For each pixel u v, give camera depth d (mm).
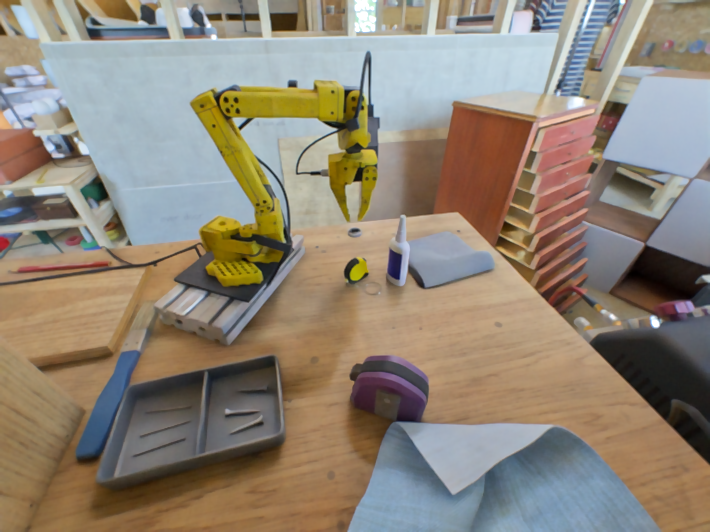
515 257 1316
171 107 1417
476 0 5330
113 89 1345
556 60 1708
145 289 506
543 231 1216
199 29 1419
